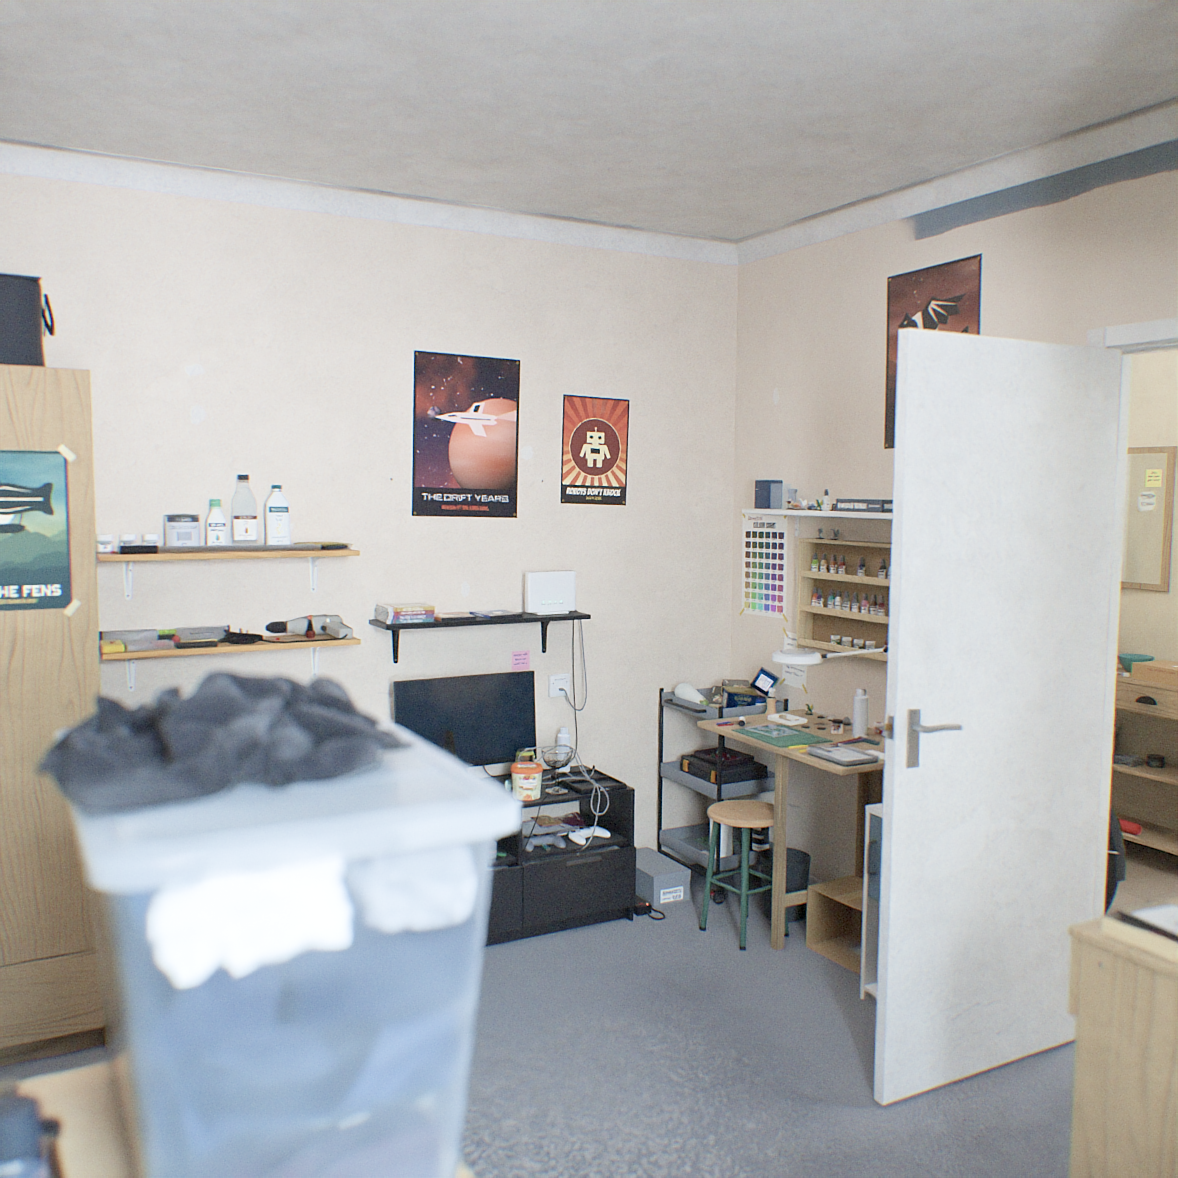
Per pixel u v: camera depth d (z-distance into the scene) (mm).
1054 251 3270
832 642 4109
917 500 2761
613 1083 2993
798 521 4335
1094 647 3132
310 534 3864
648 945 3902
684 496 4594
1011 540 2934
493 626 4228
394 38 2510
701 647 4699
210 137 3236
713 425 4634
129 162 3451
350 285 3859
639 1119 2824
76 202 3431
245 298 3695
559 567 4343
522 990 3544
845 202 3906
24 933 3009
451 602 4138
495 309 4124
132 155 3419
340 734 1228
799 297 4289
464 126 3119
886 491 3915
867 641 3964
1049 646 3041
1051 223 3275
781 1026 3320
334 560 3913
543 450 4267
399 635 4051
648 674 4582
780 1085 2991
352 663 3975
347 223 3836
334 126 3128
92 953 3097
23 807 2982
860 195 3812
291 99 2912
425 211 3945
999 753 2981
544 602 4176
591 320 4319
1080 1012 1882
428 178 3647
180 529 3543
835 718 4142
